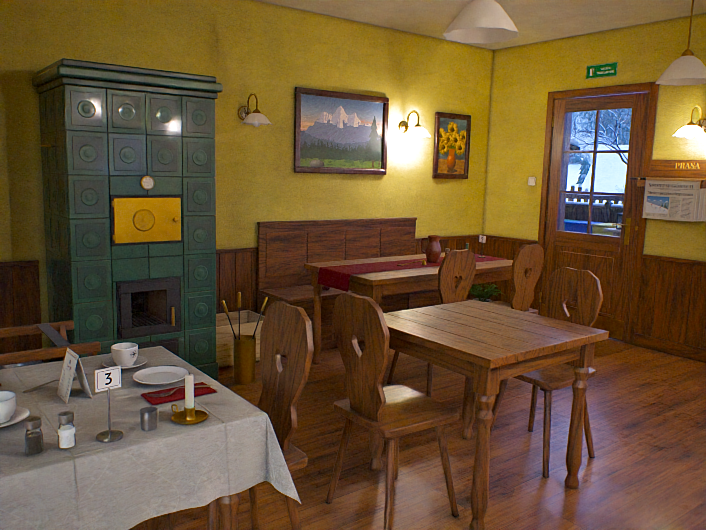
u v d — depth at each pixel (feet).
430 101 19.704
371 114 18.313
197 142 12.993
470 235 21.513
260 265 16.513
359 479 9.622
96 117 11.729
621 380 14.679
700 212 15.767
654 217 16.282
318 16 16.849
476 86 20.862
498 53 20.965
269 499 8.969
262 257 16.518
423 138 19.731
